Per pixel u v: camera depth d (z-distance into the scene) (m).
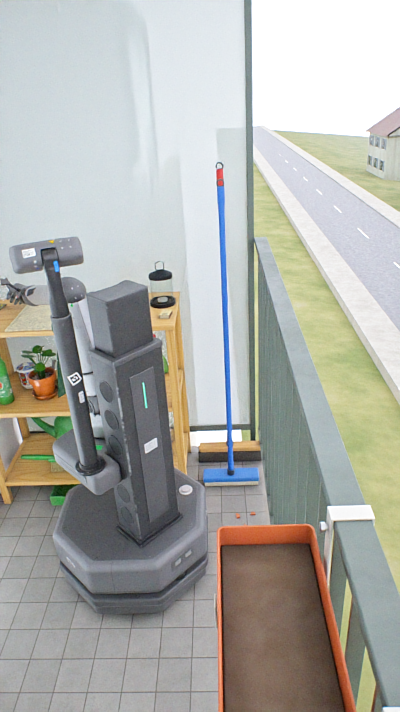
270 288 1.481
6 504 2.189
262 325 2.029
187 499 1.792
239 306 2.135
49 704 1.449
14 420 2.441
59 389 1.854
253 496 2.146
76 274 2.088
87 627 1.656
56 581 1.822
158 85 1.764
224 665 0.641
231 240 2.007
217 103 1.785
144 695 1.456
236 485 2.212
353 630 0.673
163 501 1.631
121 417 1.399
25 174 1.911
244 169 1.884
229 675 0.629
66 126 1.831
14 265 1.205
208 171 1.890
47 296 1.577
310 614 0.695
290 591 0.729
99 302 1.287
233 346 2.221
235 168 1.883
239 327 2.179
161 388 1.473
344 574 0.782
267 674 0.627
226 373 1.979
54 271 1.207
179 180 1.908
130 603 1.618
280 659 0.642
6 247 2.042
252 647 0.659
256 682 0.619
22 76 1.761
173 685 1.476
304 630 0.675
